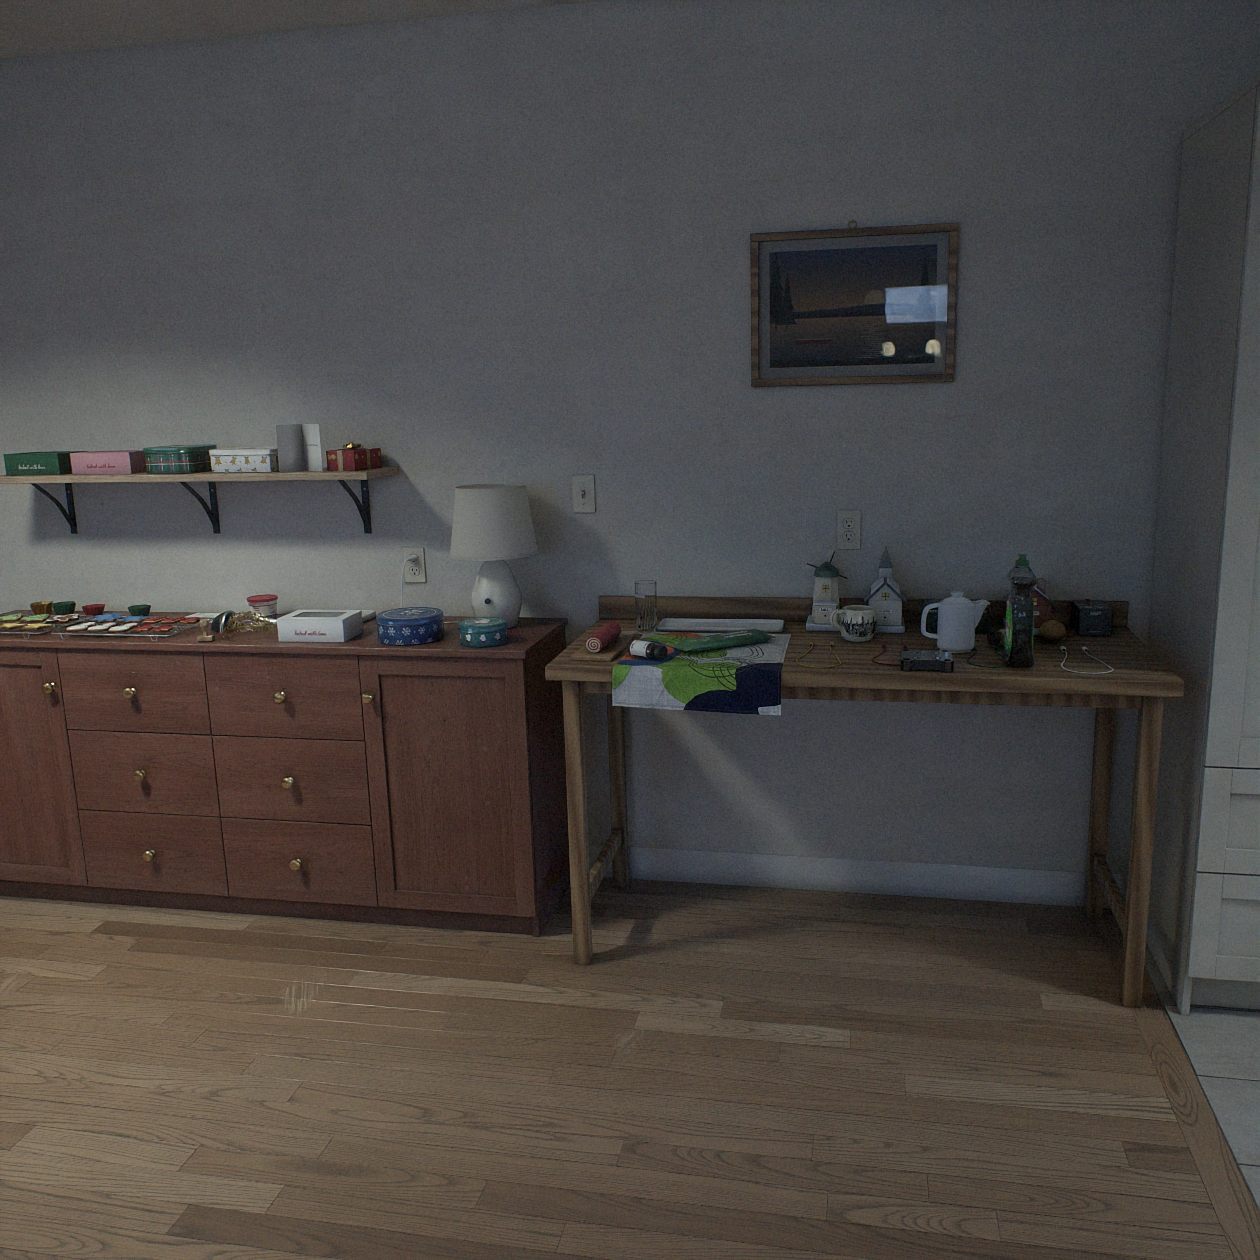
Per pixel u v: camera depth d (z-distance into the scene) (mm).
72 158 3535
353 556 3623
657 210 3215
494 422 3439
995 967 3044
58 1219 2201
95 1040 2813
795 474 3290
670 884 3605
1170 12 2865
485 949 3218
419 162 3322
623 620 3437
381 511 3572
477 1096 2548
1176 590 2900
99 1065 2707
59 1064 2715
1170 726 2936
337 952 3224
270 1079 2633
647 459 3368
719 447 3318
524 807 3180
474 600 3338
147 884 3491
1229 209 2517
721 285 3222
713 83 3116
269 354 3539
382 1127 2450
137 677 3345
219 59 3377
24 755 3493
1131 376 3057
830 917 3353
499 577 3322
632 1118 2457
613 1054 2695
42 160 3556
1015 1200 2182
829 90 3061
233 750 3331
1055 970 3020
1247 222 2402
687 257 3225
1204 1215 2130
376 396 3497
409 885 3315
